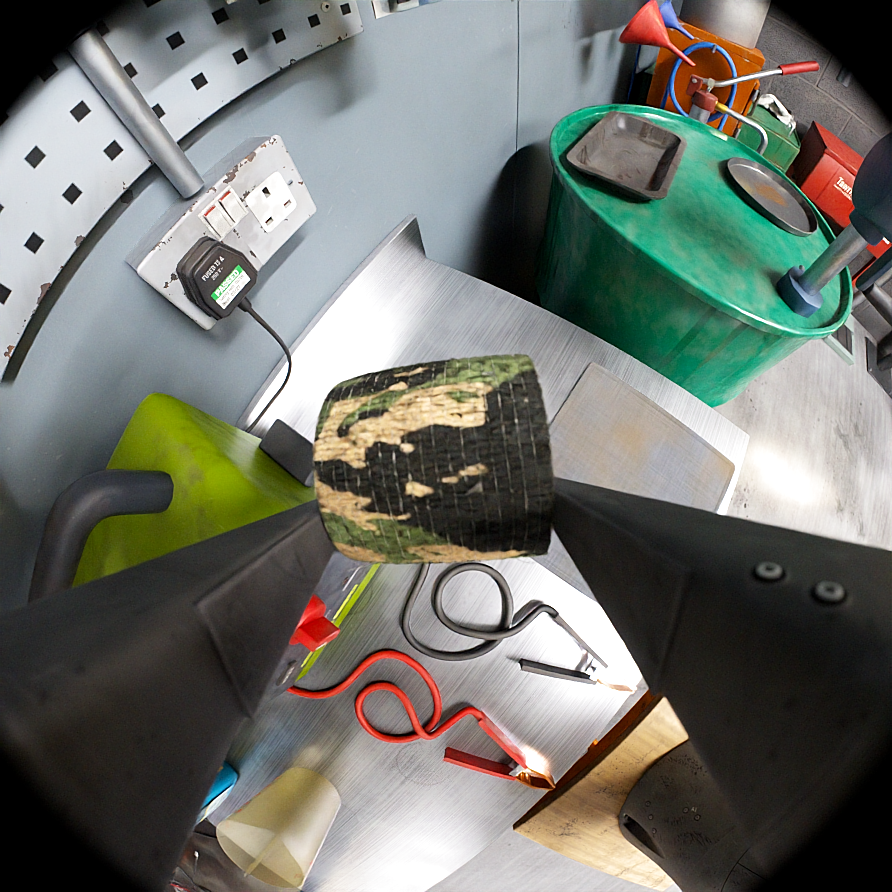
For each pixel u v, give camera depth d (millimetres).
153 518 152
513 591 371
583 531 61
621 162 389
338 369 471
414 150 352
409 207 421
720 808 171
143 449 165
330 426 73
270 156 185
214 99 136
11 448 133
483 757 316
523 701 333
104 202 122
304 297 365
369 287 434
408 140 332
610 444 399
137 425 171
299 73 176
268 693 244
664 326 406
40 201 82
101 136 91
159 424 169
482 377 73
